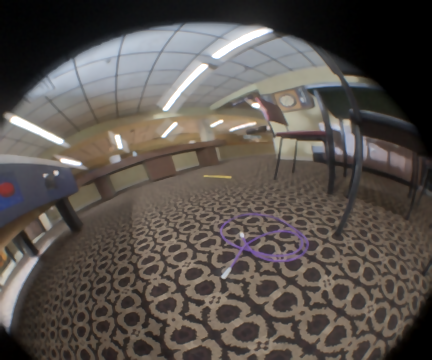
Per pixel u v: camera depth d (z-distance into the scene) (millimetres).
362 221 303
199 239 458
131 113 2359
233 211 598
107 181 2209
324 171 1102
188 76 1154
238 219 525
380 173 763
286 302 196
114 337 157
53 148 1584
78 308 220
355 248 232
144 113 2582
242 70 987
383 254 156
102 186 2181
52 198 499
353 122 121
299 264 269
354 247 236
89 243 627
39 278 343
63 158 2710
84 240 691
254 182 992
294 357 84
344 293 152
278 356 98
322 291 184
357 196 469
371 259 174
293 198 600
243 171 1582
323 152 1509
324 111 275
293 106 1500
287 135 668
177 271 342
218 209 650
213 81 1515
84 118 1401
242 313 203
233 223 506
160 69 756
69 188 772
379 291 93
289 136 671
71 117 1029
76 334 129
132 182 4055
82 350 87
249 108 3798
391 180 583
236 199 725
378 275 126
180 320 208
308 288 205
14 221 170
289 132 637
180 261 376
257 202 636
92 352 95
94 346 115
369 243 216
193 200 860
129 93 1295
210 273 316
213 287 276
